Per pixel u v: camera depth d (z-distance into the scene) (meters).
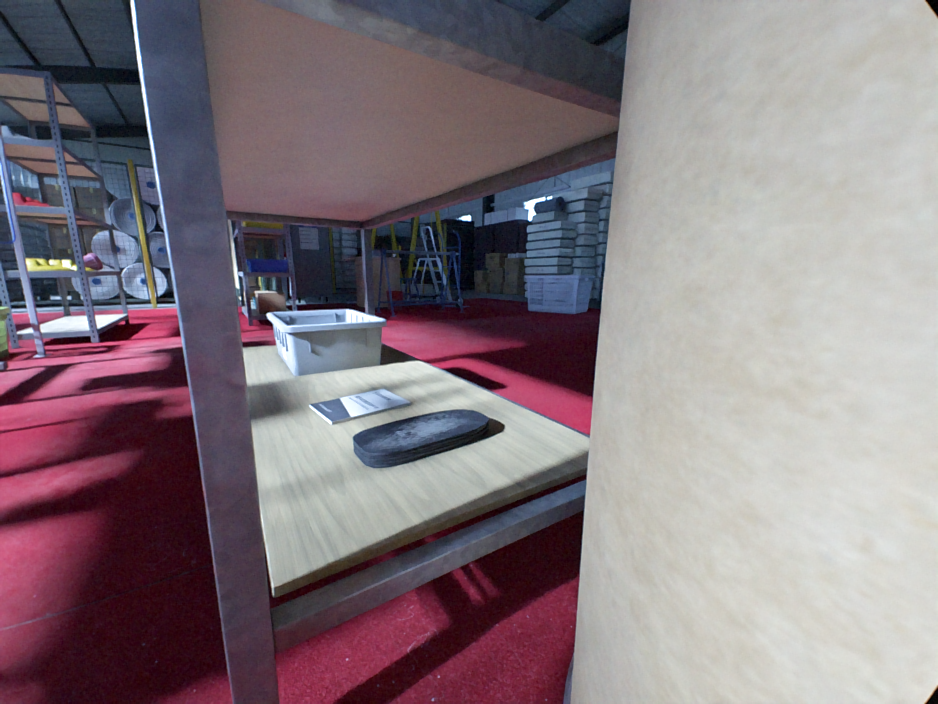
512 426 0.843
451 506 0.556
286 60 0.457
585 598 0.380
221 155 0.834
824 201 0.158
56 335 2.742
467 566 0.706
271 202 1.386
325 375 1.255
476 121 0.630
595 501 0.348
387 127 0.658
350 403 0.965
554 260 7.315
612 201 0.339
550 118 0.619
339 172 0.955
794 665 0.181
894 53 0.134
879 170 0.142
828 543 0.166
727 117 0.192
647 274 0.253
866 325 0.149
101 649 0.554
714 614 0.215
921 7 0.123
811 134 0.160
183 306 0.294
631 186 0.278
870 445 0.152
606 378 0.322
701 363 0.212
